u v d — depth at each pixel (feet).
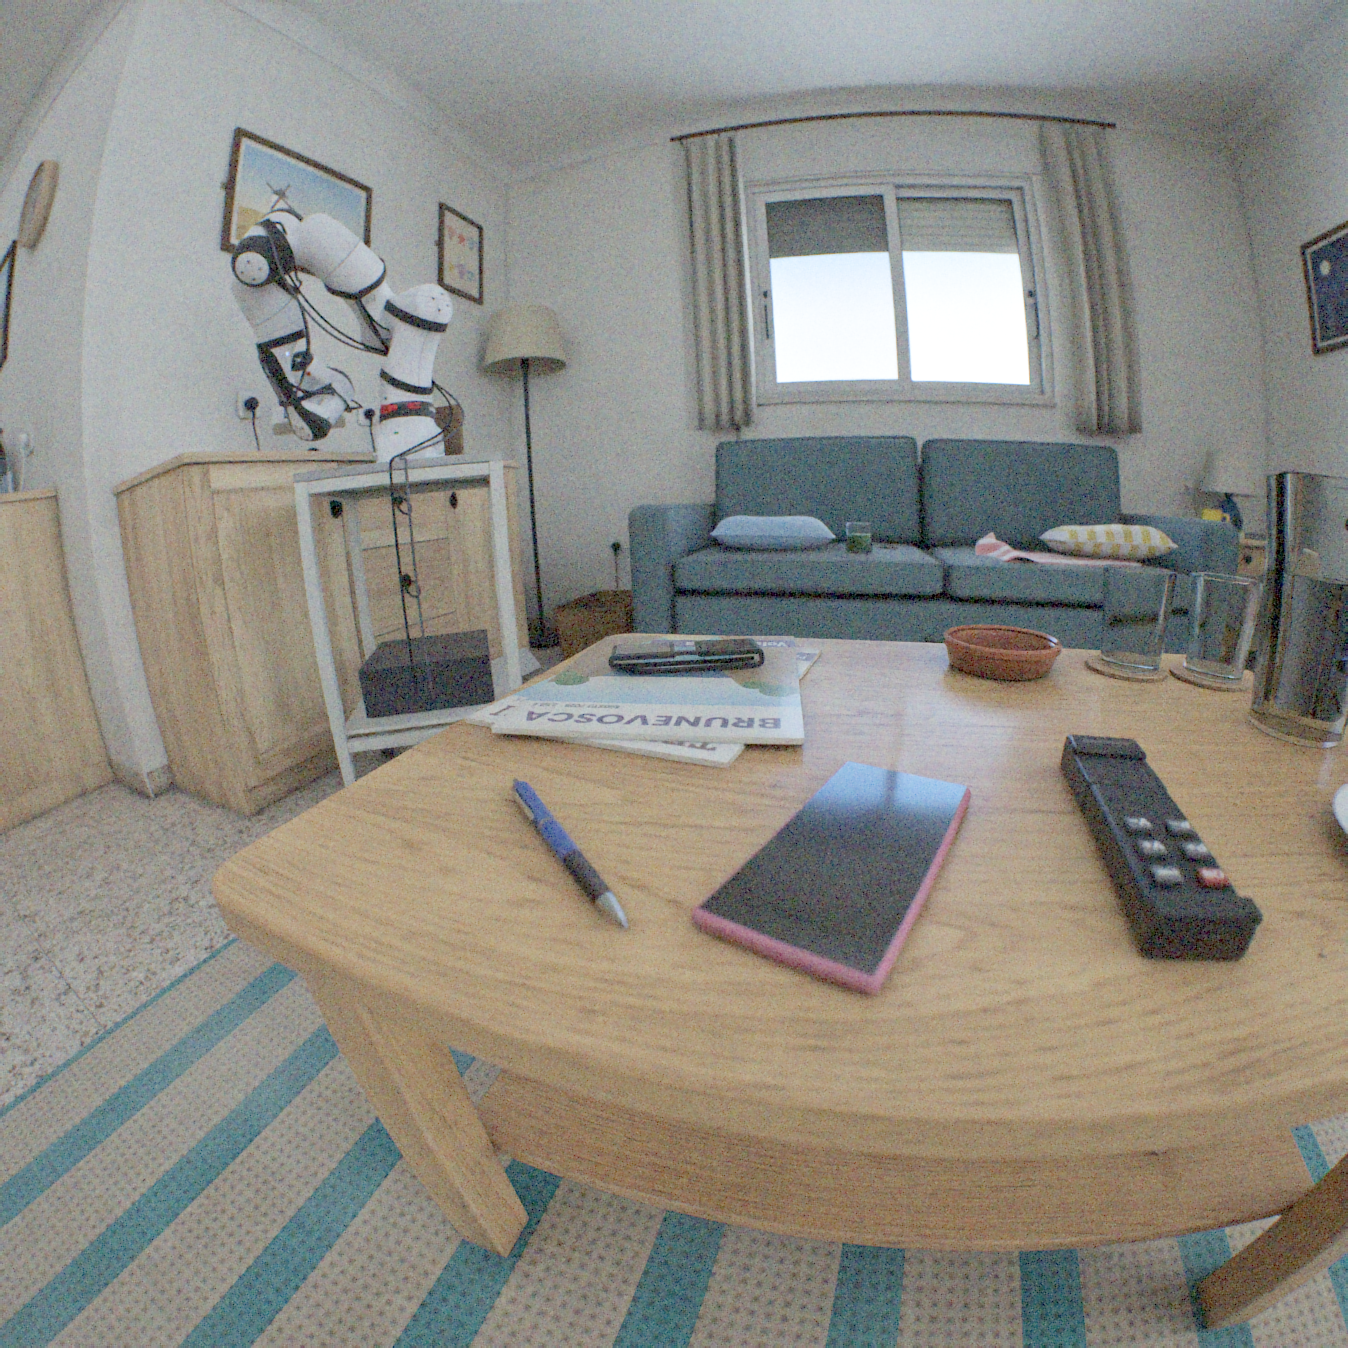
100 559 3.215
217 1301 0.711
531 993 0.553
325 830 0.872
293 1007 1.934
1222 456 5.046
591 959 0.607
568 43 4.634
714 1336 0.859
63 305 2.740
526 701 1.423
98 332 2.806
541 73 5.165
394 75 4.627
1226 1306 0.464
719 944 0.625
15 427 3.516
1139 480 6.200
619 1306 0.949
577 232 7.635
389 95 4.862
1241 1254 0.531
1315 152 2.600
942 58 4.527
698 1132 1.130
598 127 6.574
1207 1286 0.564
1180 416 5.734
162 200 2.921
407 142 5.455
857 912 0.618
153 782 3.709
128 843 3.009
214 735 3.426
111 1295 0.568
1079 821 0.780
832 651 1.898
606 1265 1.070
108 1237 0.737
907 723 1.247
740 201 6.499
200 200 3.265
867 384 7.161
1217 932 0.433
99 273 2.646
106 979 1.817
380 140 5.035
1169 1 2.299
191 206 3.205
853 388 7.235
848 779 0.947
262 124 3.522
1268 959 0.411
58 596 3.393
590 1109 1.201
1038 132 5.157
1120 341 5.484
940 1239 0.770
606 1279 1.028
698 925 0.646
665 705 1.354
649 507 5.659
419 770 1.113
